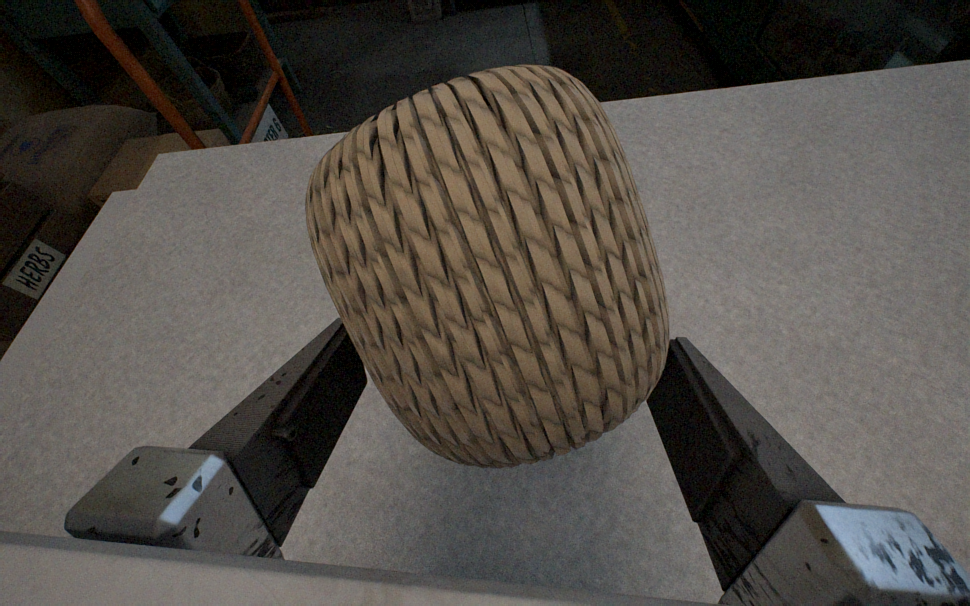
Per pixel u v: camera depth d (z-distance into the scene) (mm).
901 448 194
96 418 240
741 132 332
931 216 269
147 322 277
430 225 56
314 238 70
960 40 855
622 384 66
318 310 270
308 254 299
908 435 197
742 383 218
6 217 743
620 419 70
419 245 56
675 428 81
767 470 56
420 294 58
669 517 187
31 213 785
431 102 56
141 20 1139
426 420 70
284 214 326
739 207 288
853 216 274
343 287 67
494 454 68
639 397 70
